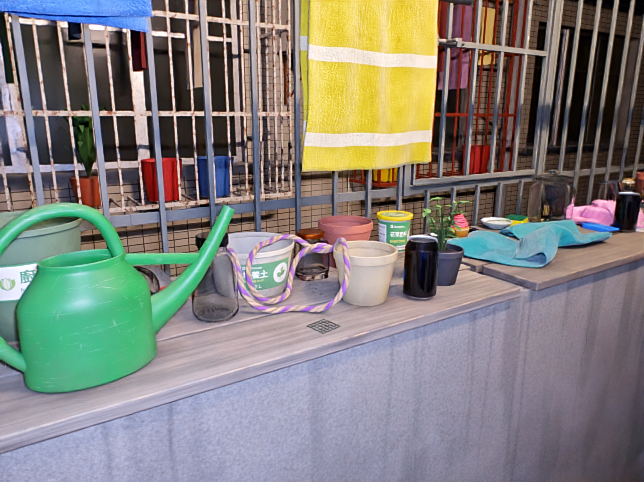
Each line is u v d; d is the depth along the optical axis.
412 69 0.946
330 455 0.834
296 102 1.171
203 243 0.755
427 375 0.929
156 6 3.036
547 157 5.322
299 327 0.812
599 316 1.249
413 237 0.950
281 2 3.248
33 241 0.727
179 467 0.681
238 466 0.735
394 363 0.872
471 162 4.302
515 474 1.188
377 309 0.888
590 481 1.433
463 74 3.905
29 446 0.567
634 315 1.357
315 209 3.837
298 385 0.764
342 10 0.838
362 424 0.861
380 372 0.858
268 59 3.368
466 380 0.999
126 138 3.075
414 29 0.929
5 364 0.687
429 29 0.951
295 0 1.115
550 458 1.268
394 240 1.240
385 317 0.852
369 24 0.873
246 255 0.903
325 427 0.814
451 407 0.991
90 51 0.918
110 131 3.017
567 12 4.988
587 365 1.270
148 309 0.681
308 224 3.831
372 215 4.163
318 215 3.864
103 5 0.646
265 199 3.582
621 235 1.444
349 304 0.911
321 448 0.820
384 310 0.883
